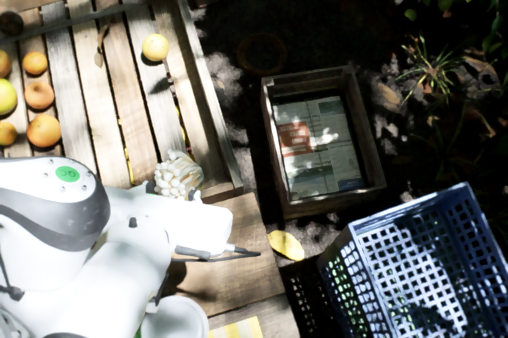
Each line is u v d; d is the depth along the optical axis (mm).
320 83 1877
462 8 2181
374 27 2134
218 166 1068
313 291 1750
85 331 434
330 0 2185
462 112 1996
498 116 1994
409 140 1954
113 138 1089
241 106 1999
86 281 480
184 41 1176
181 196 710
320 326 1708
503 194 1876
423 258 1637
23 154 1074
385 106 2002
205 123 1102
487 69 2072
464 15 2168
